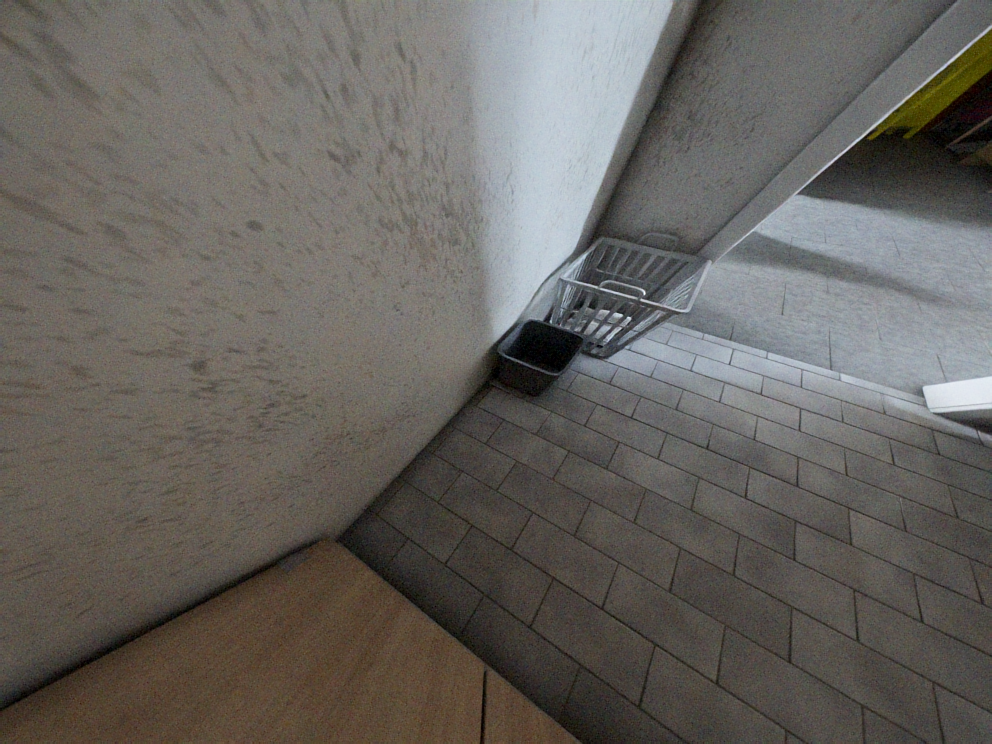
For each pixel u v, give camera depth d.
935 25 0.242
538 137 0.204
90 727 0.137
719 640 0.376
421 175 0.141
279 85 0.081
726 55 0.315
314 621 0.251
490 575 0.424
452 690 0.255
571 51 0.175
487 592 0.411
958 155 1.773
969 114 1.992
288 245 0.111
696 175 0.428
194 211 0.083
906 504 0.482
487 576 0.424
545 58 0.160
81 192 0.066
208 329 0.106
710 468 0.525
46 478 0.095
